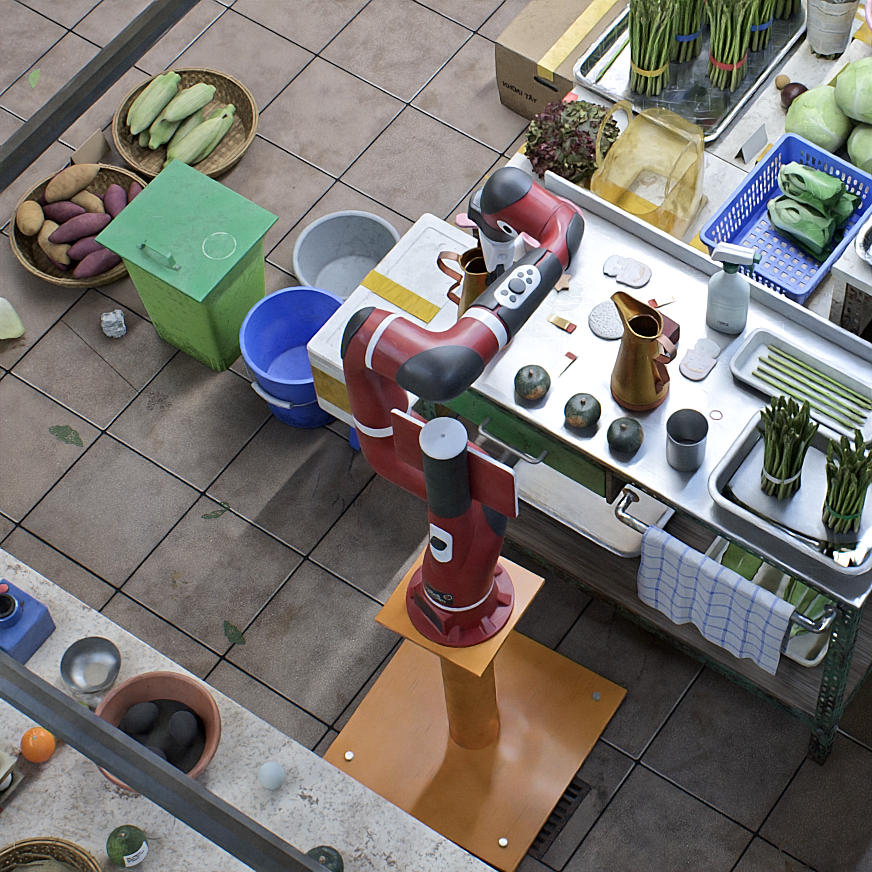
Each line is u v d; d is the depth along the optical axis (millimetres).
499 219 4058
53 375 5330
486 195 4030
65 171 5493
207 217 5106
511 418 4472
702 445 4290
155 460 5208
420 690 4889
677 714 4900
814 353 4481
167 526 5111
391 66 5922
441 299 4888
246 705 4867
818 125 4912
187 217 5104
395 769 4781
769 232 4897
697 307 4573
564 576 4891
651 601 4533
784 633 4296
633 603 4827
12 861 3763
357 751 4801
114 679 3952
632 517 4351
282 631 4973
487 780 4776
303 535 5113
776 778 4823
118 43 2321
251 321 5164
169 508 5138
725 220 4915
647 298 4581
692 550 4309
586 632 5003
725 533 4283
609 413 4419
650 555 4375
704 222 5121
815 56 5420
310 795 3897
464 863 3839
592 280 4601
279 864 1789
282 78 5883
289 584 5040
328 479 5199
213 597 5013
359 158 5742
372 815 3881
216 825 1807
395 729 4834
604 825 4746
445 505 3967
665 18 5098
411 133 5795
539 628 5004
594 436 4388
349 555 5089
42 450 5210
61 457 5201
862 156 4888
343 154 5747
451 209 5661
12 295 5455
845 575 4235
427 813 4727
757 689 4748
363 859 3835
